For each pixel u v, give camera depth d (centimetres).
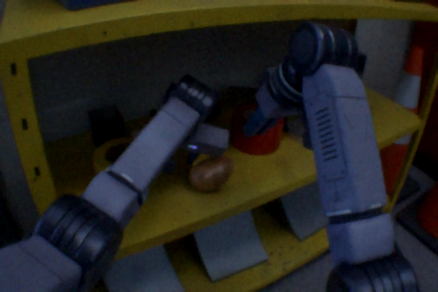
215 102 58.0
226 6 48.5
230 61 109.4
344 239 35.9
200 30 98.1
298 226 115.6
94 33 40.1
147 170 46.8
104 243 35.7
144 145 48.5
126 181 44.9
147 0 50.9
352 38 41.9
